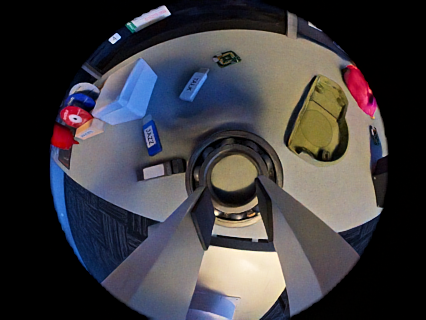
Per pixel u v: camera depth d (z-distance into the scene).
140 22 0.099
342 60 0.125
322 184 0.121
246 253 0.220
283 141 0.135
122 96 0.121
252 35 0.166
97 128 0.173
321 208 0.117
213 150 0.131
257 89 0.148
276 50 0.153
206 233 0.061
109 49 0.151
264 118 0.142
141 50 0.215
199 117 0.155
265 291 0.194
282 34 0.156
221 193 0.139
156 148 0.151
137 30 0.123
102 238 1.221
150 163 0.159
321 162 0.106
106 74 0.248
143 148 0.164
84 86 0.115
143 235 1.105
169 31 0.172
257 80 0.150
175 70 0.176
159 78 0.180
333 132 0.121
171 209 0.146
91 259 1.290
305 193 0.123
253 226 0.129
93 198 1.321
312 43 0.144
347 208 0.108
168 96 0.169
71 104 0.113
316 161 0.107
